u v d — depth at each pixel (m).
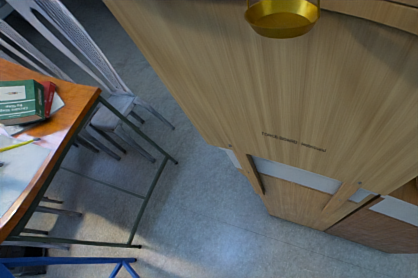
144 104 1.019
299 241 1.194
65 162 1.358
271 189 0.672
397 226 0.601
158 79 1.508
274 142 0.302
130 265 1.170
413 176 0.258
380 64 0.123
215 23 0.120
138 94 1.479
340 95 0.171
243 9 0.106
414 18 0.080
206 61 0.166
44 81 0.551
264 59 0.152
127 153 1.342
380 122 0.187
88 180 1.308
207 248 1.190
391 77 0.131
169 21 0.122
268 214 1.228
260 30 0.082
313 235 1.200
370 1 0.079
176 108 1.415
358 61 0.128
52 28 1.741
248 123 0.269
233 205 1.242
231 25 0.121
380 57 0.117
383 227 0.668
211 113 0.266
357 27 0.100
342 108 0.187
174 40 0.141
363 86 0.151
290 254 1.179
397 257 1.168
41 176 0.490
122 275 1.157
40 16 1.771
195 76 0.192
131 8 0.119
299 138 0.269
